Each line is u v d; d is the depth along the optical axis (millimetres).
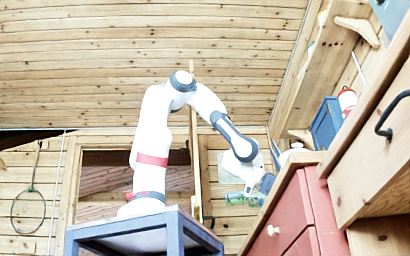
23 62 2324
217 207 2700
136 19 2129
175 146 2989
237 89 2723
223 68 2534
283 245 1040
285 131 2105
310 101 1888
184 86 1527
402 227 782
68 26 2119
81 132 2955
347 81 1669
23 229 2404
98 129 2985
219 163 2901
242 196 2760
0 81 2446
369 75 1462
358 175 699
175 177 4148
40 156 2802
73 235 1104
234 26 2228
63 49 2267
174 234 978
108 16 2098
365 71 1494
